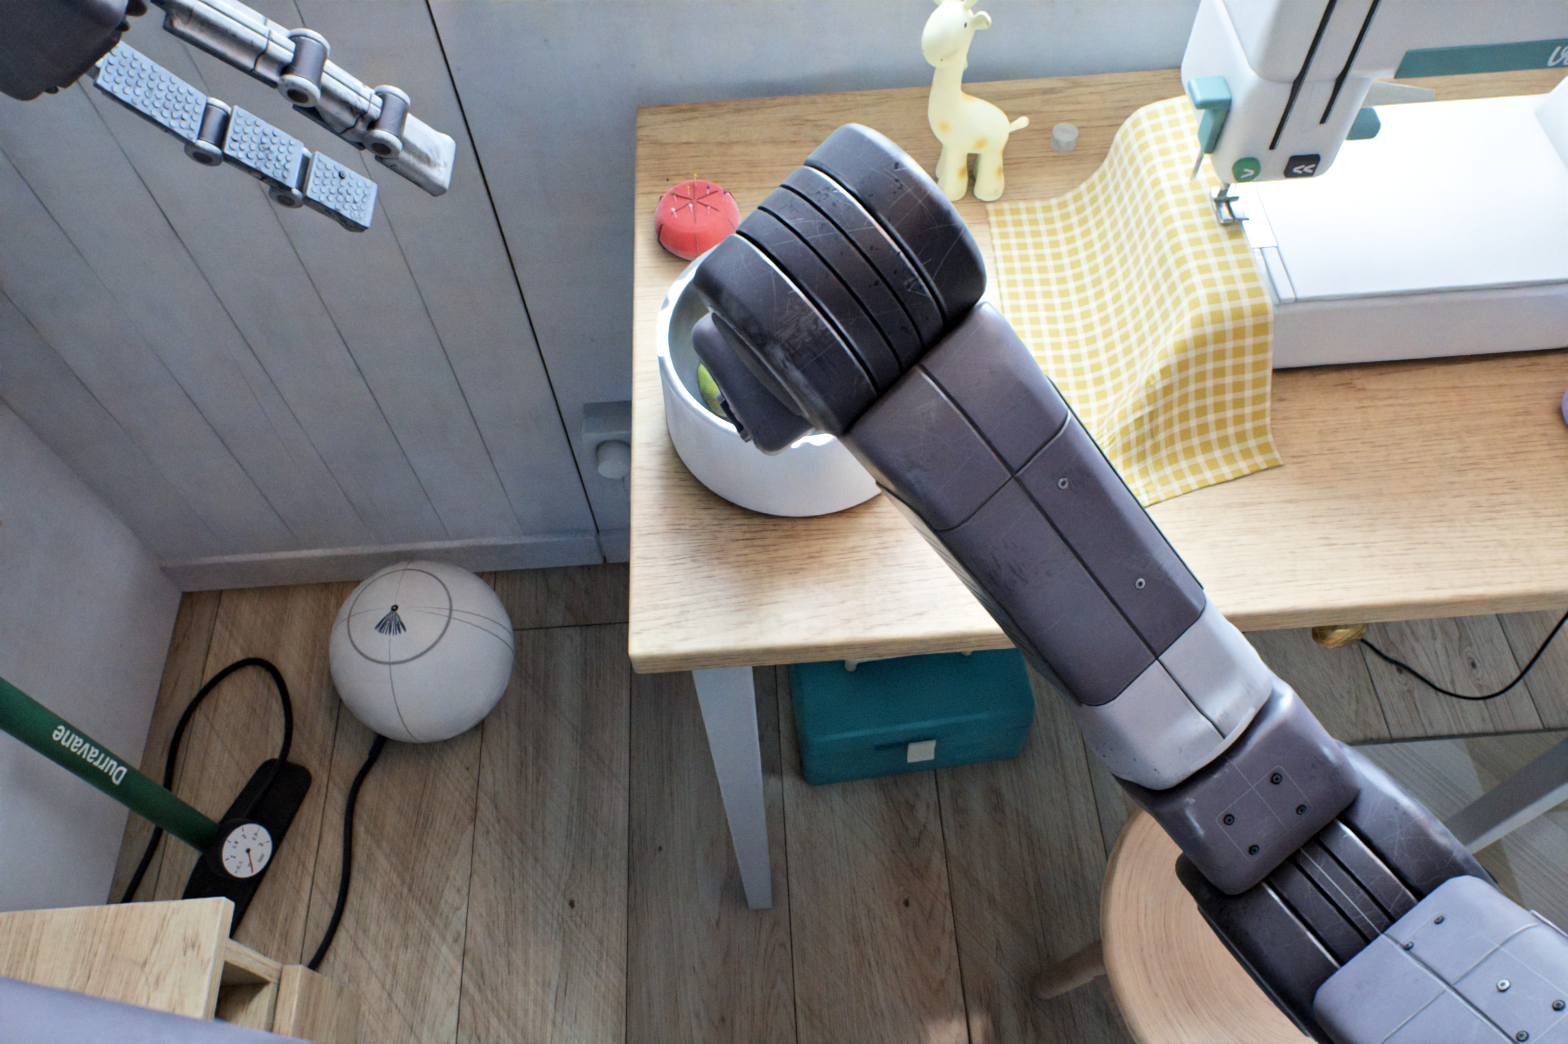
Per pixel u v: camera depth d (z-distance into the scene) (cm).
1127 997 83.4
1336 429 73.2
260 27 44.8
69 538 132.5
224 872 126.2
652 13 88.5
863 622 67.3
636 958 129.6
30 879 121.9
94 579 136.8
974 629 66.9
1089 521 36.3
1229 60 62.1
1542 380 74.5
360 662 126.4
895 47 92.2
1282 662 145.2
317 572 153.9
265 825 137.9
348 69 91.2
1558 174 73.6
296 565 152.0
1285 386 75.1
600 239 107.8
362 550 150.6
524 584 155.2
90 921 89.0
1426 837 39.5
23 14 40.3
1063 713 142.8
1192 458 72.2
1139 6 90.4
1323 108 60.7
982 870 133.2
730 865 134.6
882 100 91.0
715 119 90.6
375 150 49.3
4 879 118.0
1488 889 37.4
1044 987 121.9
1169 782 39.8
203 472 135.4
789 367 32.3
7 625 121.0
